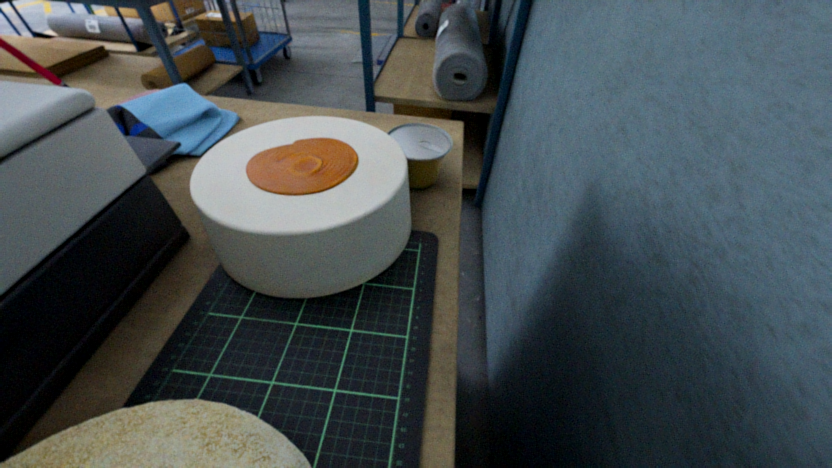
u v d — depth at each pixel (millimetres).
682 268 318
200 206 268
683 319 310
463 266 1476
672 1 377
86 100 237
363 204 282
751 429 237
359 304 306
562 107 698
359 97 2624
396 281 326
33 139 210
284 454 184
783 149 236
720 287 275
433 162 398
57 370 238
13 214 202
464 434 1014
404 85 1512
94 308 258
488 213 1512
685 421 295
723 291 272
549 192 720
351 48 3425
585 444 458
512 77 1296
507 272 1022
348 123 387
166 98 485
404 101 1426
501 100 1343
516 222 980
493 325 1140
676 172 341
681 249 322
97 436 176
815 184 214
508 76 1273
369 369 265
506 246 1075
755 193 254
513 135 1157
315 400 246
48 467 165
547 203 725
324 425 235
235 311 294
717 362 270
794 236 223
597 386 444
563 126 680
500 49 1711
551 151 737
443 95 1410
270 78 2787
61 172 226
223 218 259
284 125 374
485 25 2313
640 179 400
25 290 213
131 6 1592
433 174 420
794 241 223
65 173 228
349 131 374
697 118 320
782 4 249
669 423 313
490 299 1243
